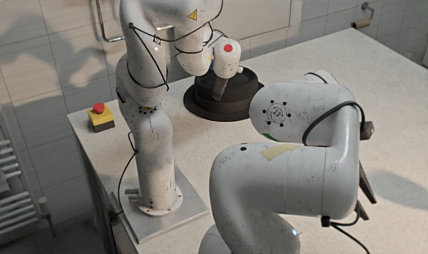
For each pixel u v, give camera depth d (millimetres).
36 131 2044
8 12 1730
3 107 1913
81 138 1559
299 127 620
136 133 1112
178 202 1294
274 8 2080
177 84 1810
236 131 1578
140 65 1017
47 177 2198
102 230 1976
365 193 1040
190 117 1643
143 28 993
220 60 1336
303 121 616
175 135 1565
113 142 1541
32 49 1846
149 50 1000
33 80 1915
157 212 1266
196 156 1482
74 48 1929
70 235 2314
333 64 1913
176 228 1256
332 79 822
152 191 1230
